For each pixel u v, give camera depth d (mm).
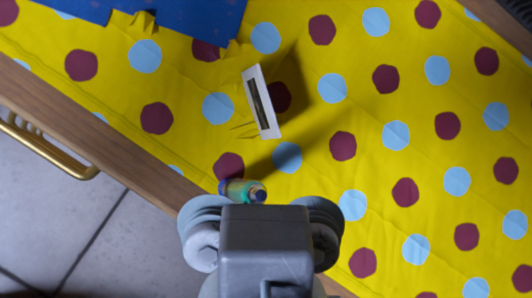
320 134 520
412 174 539
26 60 468
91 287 1274
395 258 534
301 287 224
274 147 511
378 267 531
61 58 473
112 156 482
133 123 485
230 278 222
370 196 530
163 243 1310
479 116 555
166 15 490
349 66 527
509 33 565
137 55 486
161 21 489
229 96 503
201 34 496
